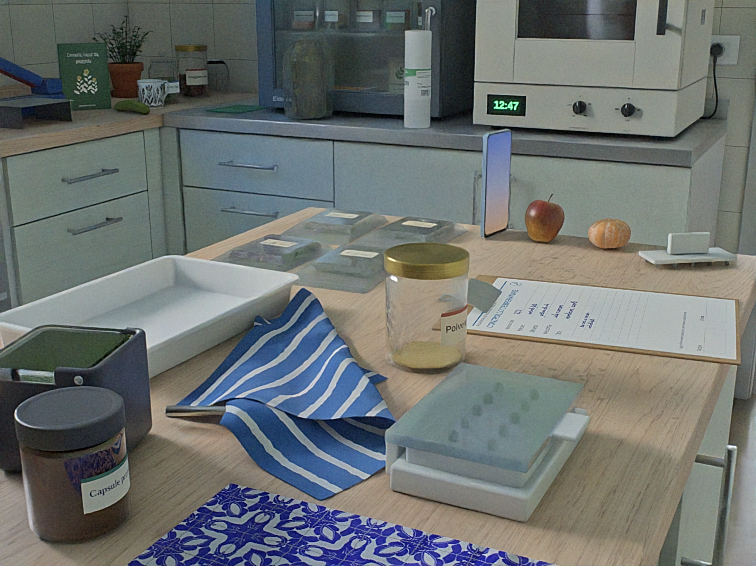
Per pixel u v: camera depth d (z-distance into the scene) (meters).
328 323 1.075
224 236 3.036
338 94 2.912
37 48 3.357
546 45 2.492
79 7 3.510
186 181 3.045
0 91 3.212
